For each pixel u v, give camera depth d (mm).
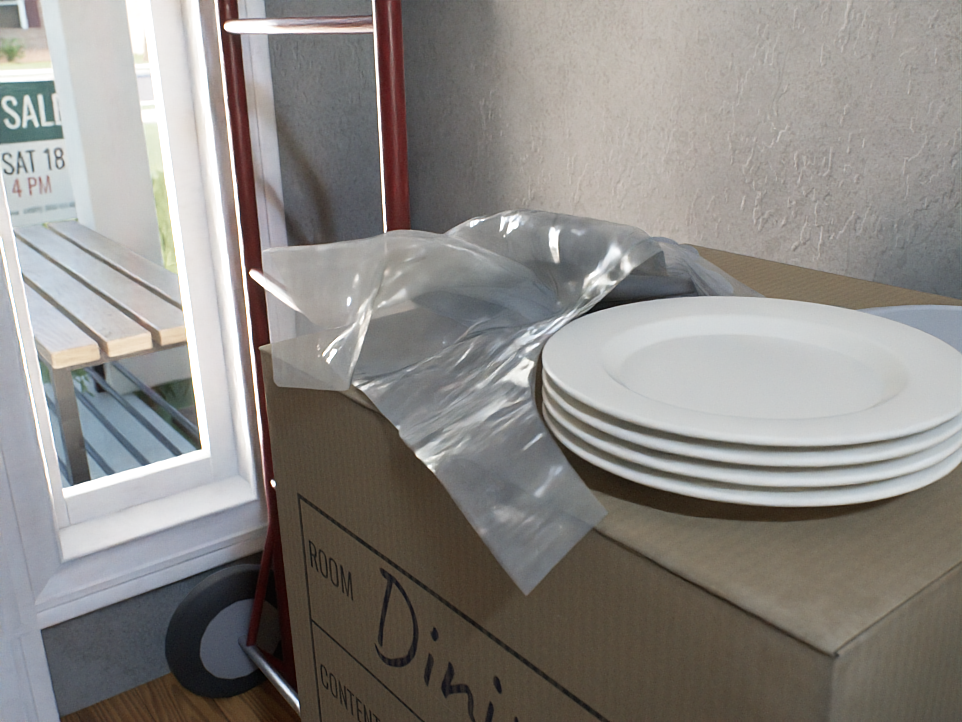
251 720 1353
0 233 1229
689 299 591
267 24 955
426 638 589
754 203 962
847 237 886
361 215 1449
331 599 687
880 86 828
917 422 409
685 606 401
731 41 941
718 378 496
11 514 1233
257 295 1199
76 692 1373
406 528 576
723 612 384
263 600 1331
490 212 1321
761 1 903
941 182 804
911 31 795
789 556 405
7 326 1182
